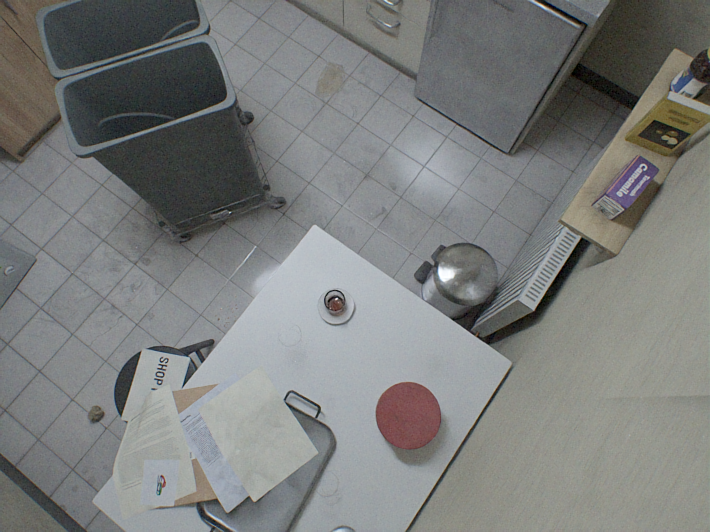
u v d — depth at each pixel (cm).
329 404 137.0
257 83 250.3
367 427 135.4
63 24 161.8
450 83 218.2
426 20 201.7
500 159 238.5
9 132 221.7
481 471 107.7
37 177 236.9
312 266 147.6
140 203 233.2
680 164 120.6
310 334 142.2
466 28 186.5
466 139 241.5
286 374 139.3
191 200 195.4
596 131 242.3
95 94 157.1
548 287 143.2
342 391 138.0
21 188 235.4
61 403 209.1
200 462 131.9
